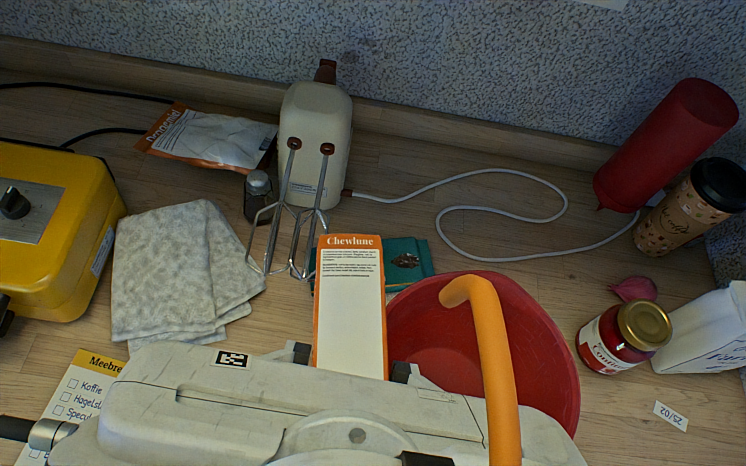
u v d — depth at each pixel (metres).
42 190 0.526
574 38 0.609
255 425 0.181
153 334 0.545
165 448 0.167
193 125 0.683
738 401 0.636
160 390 0.190
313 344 0.281
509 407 0.075
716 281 0.729
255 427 0.180
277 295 0.618
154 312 0.553
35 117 0.696
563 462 0.187
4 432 0.173
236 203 0.674
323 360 0.275
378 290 0.300
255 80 0.716
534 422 0.227
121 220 0.598
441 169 0.755
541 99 0.700
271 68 0.704
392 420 0.205
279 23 0.637
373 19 0.618
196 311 0.559
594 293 0.685
